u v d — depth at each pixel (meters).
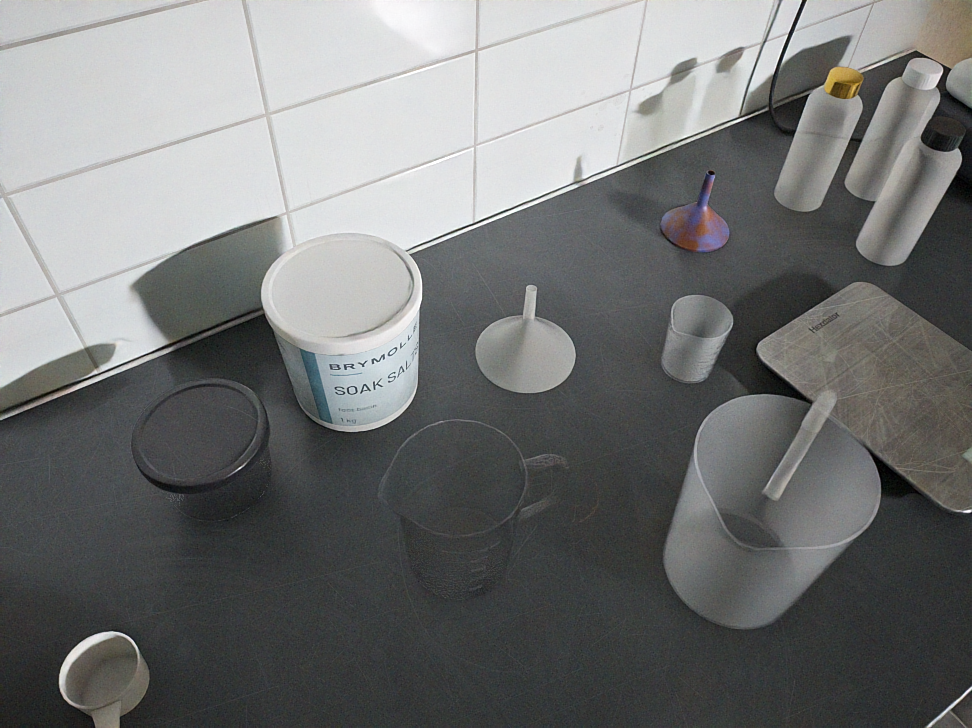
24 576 0.595
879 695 0.553
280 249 0.742
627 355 0.750
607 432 0.692
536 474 0.663
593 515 0.639
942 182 0.936
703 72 0.914
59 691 0.542
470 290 0.801
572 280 0.814
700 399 0.718
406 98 0.708
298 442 0.678
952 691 0.556
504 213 0.878
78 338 0.683
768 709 0.545
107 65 0.549
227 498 0.641
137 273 0.673
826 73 1.059
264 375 0.724
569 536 0.626
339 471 0.660
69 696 0.514
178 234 0.670
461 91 0.737
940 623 0.588
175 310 0.721
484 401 0.711
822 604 0.595
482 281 0.810
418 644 0.568
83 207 0.608
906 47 1.130
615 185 0.918
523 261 0.831
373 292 0.622
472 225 0.864
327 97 0.662
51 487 0.644
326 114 0.673
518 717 0.538
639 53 0.835
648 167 0.942
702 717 0.541
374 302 0.615
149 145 0.604
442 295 0.796
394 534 0.624
